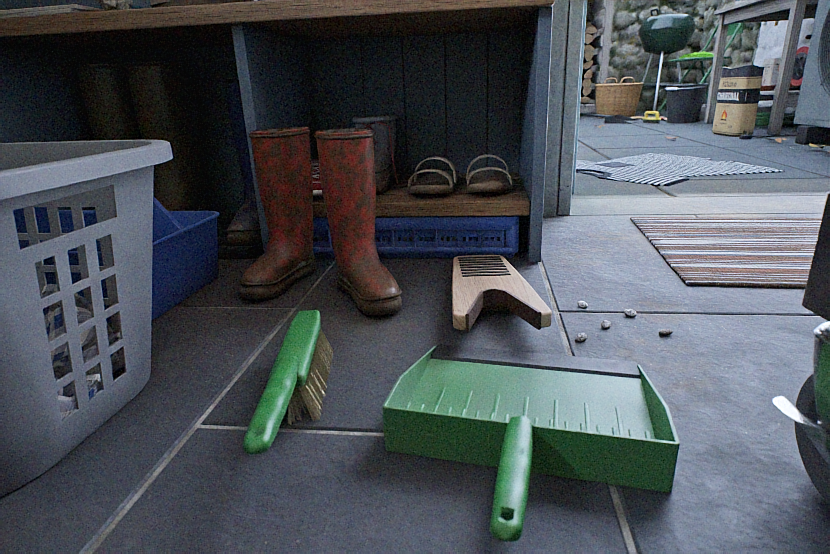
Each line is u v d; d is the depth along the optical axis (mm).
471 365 613
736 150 2310
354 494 432
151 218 573
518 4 805
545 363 608
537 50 846
